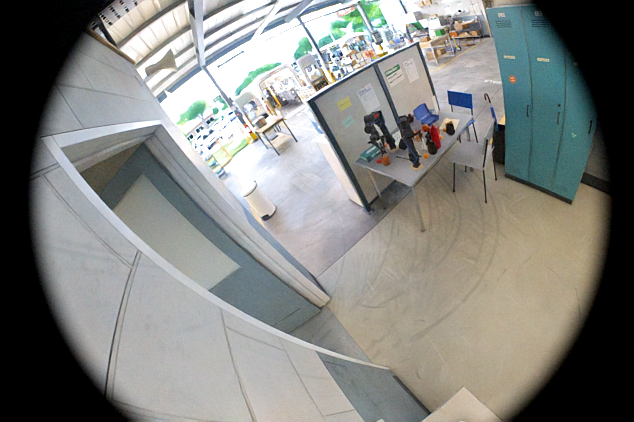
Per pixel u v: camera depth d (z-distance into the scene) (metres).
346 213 2.839
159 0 1.693
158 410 0.101
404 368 1.242
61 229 0.128
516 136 1.452
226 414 0.163
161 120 0.928
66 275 0.109
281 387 0.305
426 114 2.132
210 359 0.235
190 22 2.897
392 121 2.344
